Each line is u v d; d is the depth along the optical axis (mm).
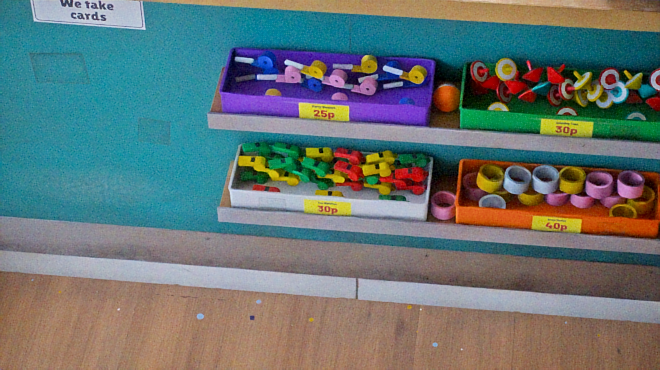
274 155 2965
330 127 2740
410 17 2734
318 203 2887
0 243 3269
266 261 3203
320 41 2796
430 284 3236
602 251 3064
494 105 2725
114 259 3258
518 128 2702
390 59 2789
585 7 2493
